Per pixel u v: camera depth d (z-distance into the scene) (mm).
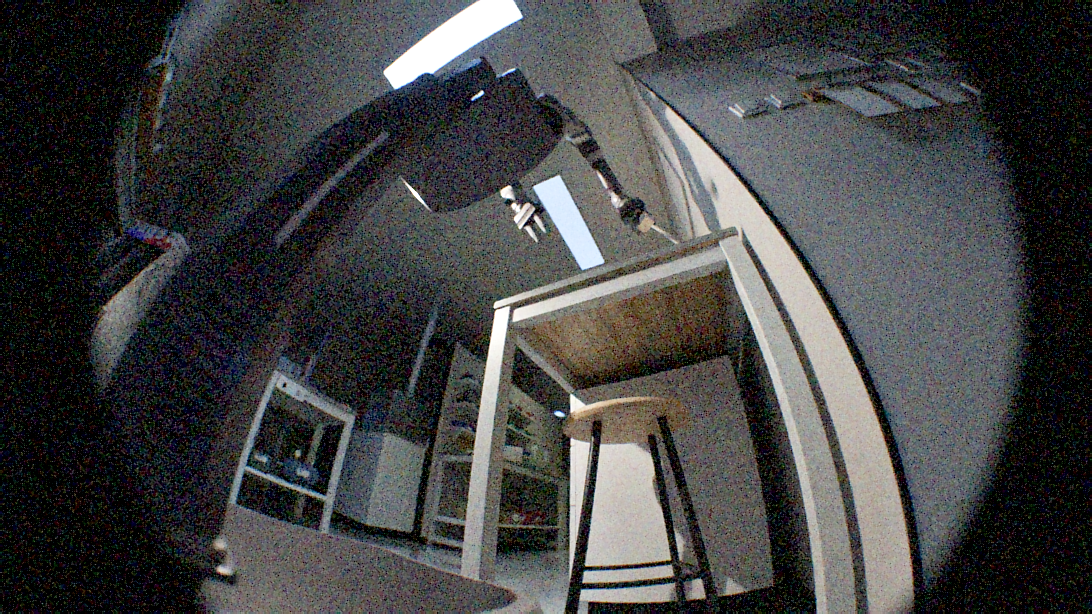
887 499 170
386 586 169
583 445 949
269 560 113
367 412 2470
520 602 199
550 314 783
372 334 4763
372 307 4183
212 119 1357
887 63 535
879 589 127
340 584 135
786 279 455
